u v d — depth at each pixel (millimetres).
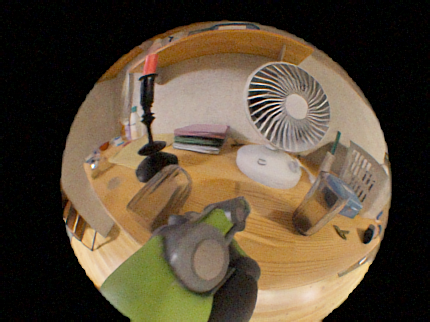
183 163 272
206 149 321
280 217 169
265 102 179
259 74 136
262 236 142
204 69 267
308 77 82
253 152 259
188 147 327
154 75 89
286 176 213
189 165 266
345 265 59
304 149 194
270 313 320
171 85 330
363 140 164
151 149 186
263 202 194
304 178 281
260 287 83
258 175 229
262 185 232
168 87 338
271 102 175
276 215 172
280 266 103
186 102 399
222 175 245
